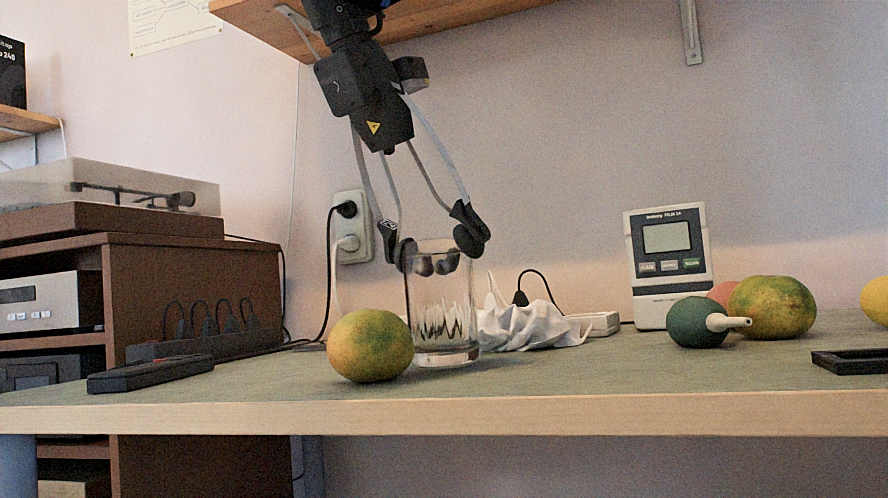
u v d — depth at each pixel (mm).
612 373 487
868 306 620
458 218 601
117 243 940
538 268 1155
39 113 1677
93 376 648
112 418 558
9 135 1671
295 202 1360
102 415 562
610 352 630
